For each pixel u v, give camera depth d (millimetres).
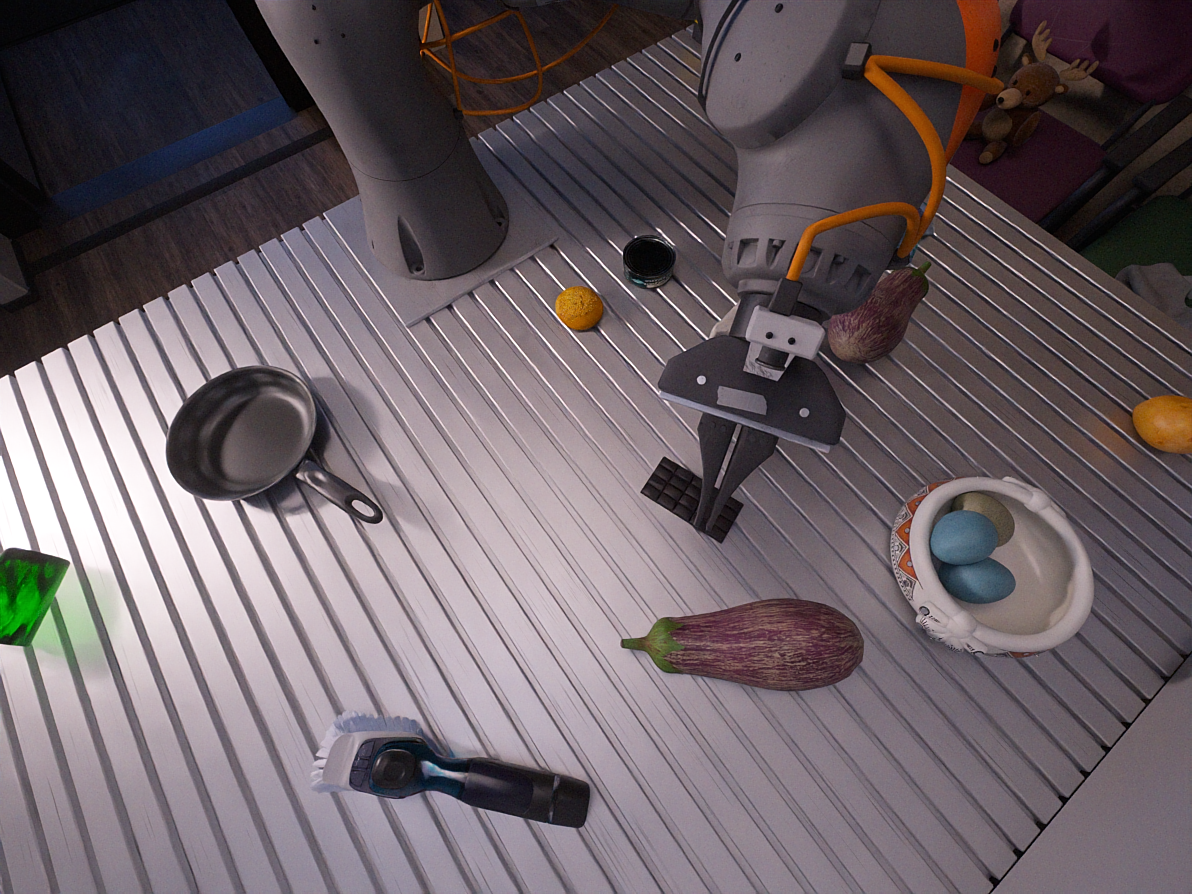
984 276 829
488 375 767
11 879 545
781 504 686
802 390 321
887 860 540
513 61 2177
